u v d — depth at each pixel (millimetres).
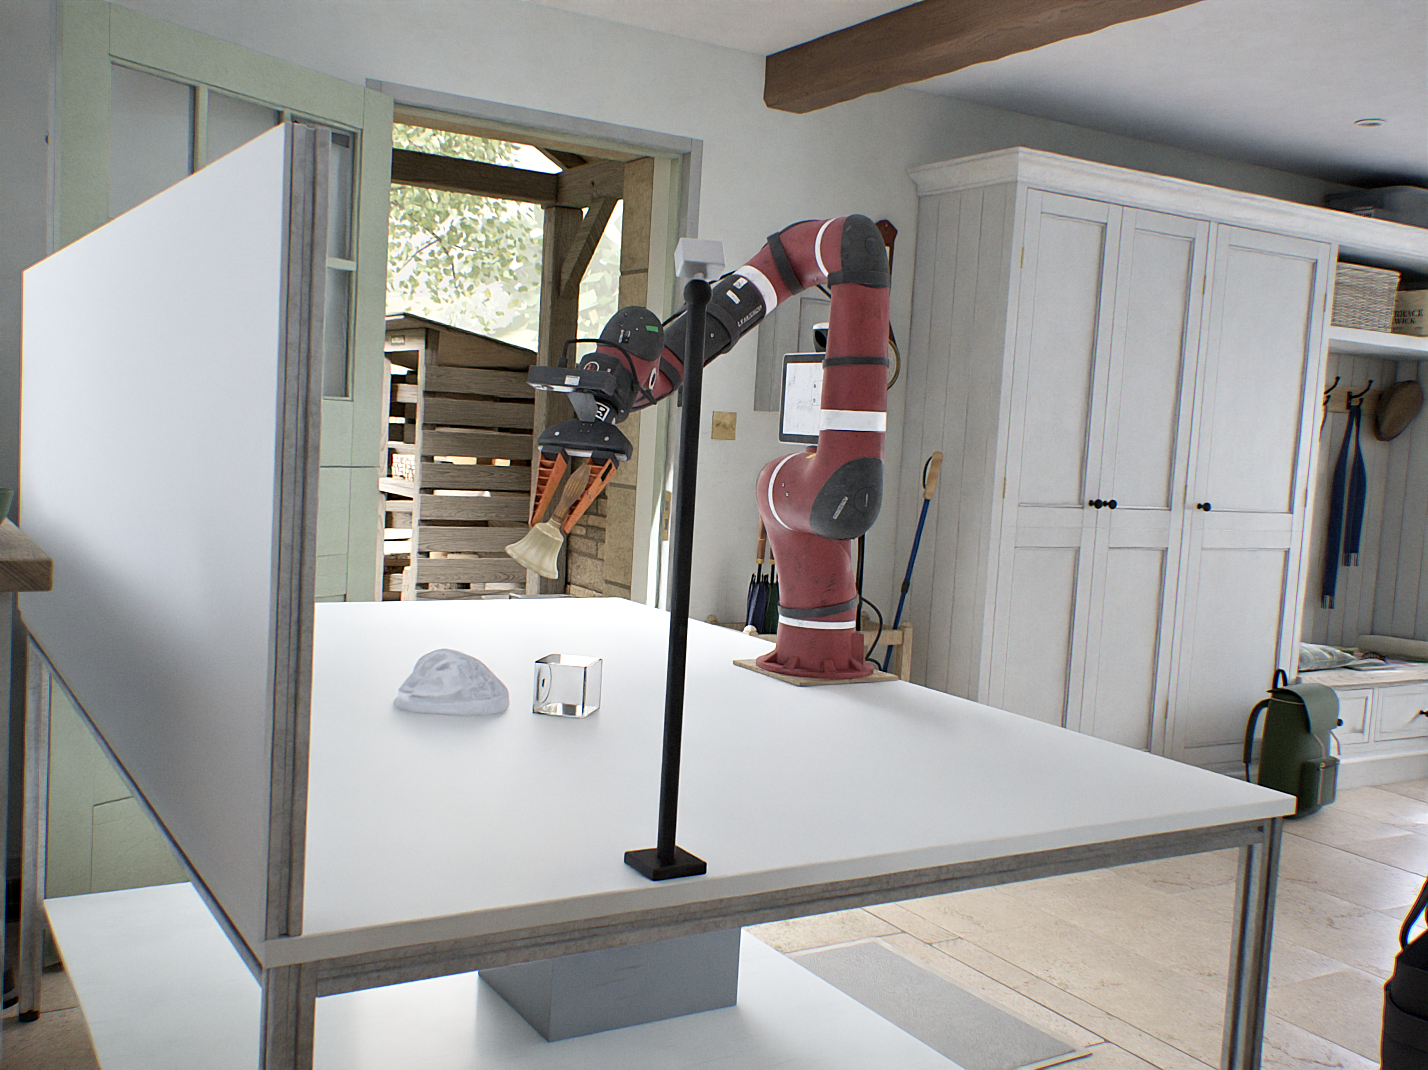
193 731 1330
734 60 4186
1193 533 4776
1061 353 4385
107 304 1790
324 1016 2316
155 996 2357
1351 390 5823
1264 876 1797
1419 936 2847
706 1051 2267
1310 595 5850
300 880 1128
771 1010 2441
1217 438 4804
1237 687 4992
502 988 2424
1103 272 4431
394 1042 2236
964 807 1647
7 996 2808
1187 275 4644
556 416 5917
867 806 1626
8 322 3258
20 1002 2739
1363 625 6060
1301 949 3569
